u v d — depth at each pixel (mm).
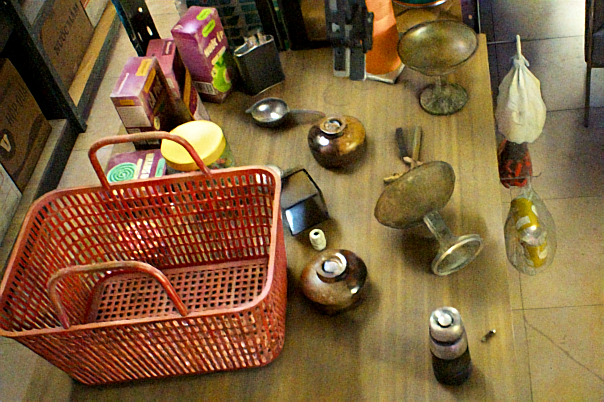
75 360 1298
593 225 2759
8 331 1253
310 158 1695
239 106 1832
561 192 2873
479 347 1351
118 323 1200
